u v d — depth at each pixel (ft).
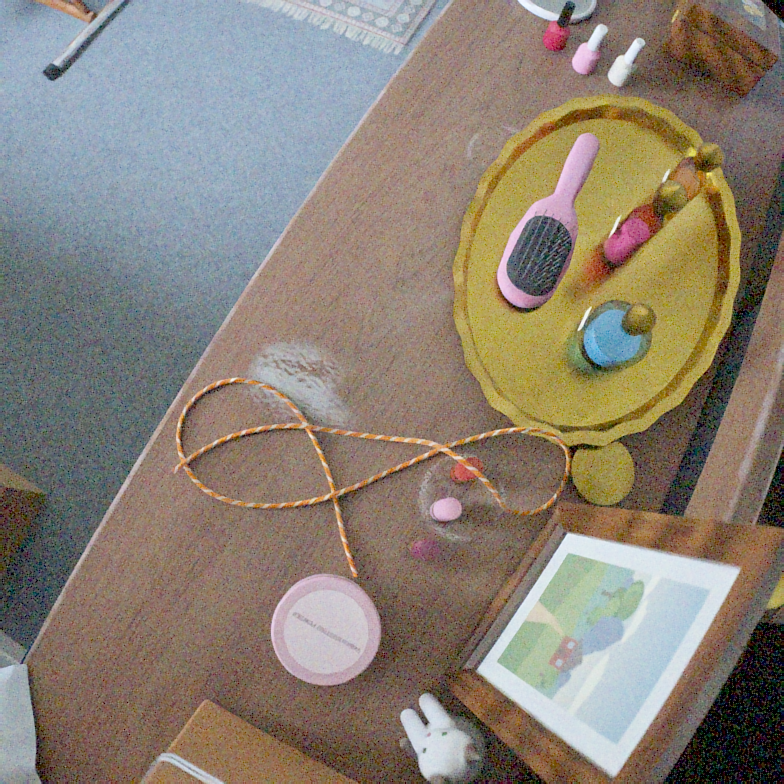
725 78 1.992
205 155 4.887
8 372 4.578
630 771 0.942
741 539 1.056
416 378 1.838
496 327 1.853
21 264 4.721
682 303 1.879
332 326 1.859
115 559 1.743
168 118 4.945
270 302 1.868
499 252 1.892
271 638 1.716
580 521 1.615
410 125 1.976
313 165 4.880
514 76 2.021
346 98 4.994
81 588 1.728
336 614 1.569
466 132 1.976
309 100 4.985
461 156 1.960
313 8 5.135
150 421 4.533
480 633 1.677
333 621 1.566
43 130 4.927
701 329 1.867
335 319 1.863
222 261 4.736
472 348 1.786
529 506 1.784
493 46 2.042
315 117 4.957
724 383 2.202
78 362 4.597
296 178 4.859
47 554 4.369
